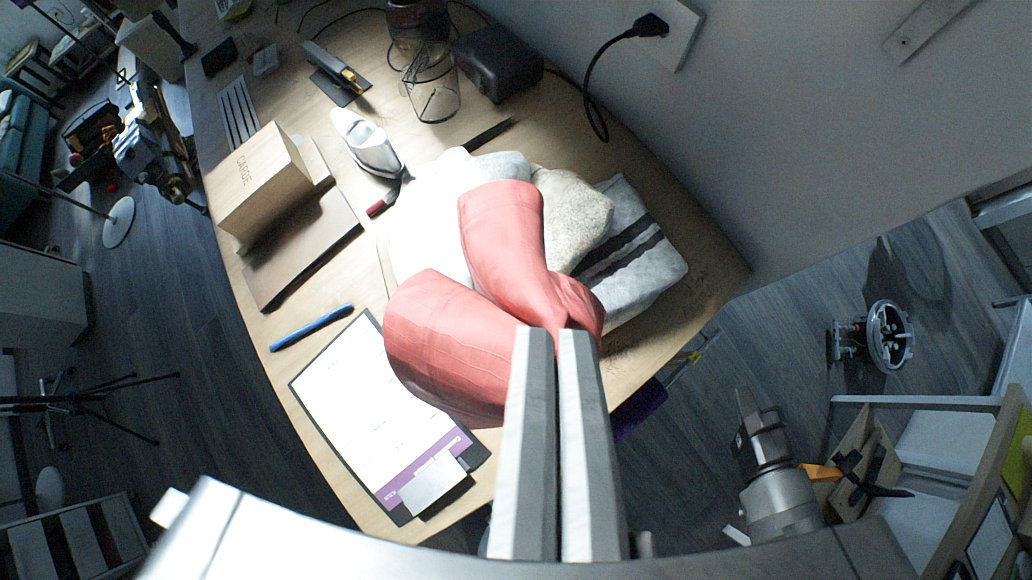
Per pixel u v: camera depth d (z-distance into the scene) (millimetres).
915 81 148
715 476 1169
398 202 441
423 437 396
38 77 1620
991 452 441
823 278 1386
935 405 705
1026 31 81
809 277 1387
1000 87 104
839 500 862
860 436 962
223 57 589
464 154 445
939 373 1232
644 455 1204
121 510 934
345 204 463
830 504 873
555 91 532
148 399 1201
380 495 374
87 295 1312
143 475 1091
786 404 1236
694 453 1199
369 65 556
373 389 410
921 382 1224
